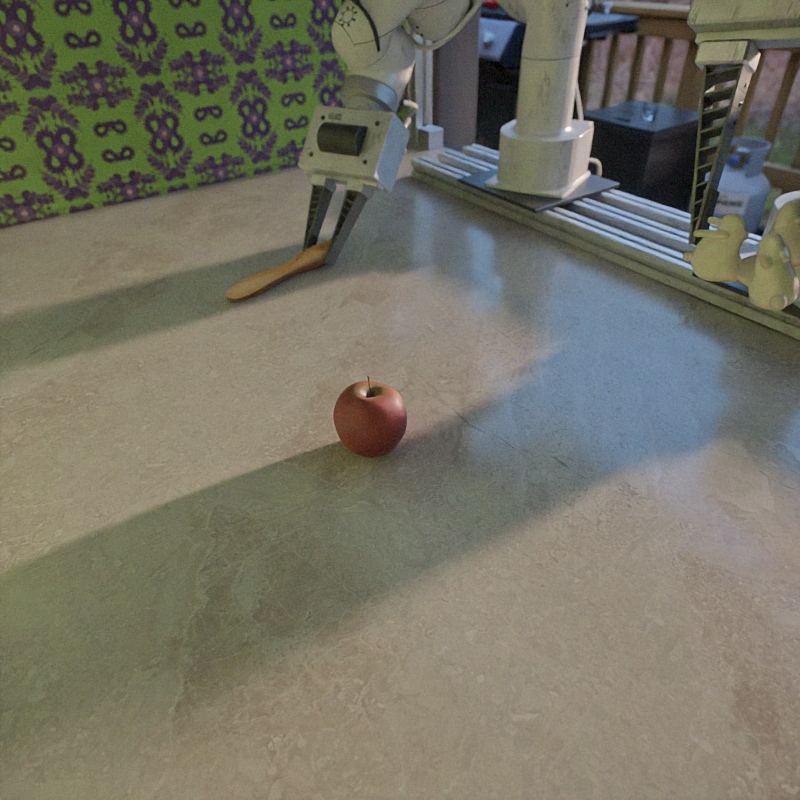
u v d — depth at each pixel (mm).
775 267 323
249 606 406
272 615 401
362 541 447
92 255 866
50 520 472
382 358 639
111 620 401
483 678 363
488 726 342
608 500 473
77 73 916
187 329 697
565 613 396
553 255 830
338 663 373
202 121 1045
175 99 1006
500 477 496
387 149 771
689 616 393
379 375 615
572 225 840
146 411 577
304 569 429
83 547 450
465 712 348
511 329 679
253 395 593
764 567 421
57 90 912
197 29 976
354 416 485
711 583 412
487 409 567
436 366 625
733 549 434
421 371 618
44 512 478
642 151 2830
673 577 416
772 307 328
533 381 600
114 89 952
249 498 484
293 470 508
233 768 328
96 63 923
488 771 324
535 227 900
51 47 884
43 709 356
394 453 522
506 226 915
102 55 922
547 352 640
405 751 332
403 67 791
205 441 541
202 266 829
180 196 1056
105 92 947
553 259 820
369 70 771
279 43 1056
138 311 733
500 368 619
